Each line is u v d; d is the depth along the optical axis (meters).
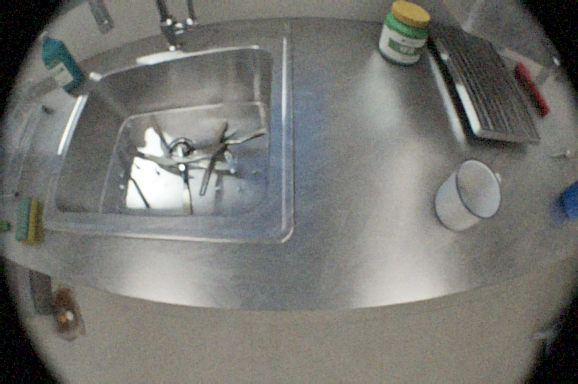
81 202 0.500
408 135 0.436
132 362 1.050
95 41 0.519
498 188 0.318
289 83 0.471
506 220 0.379
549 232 0.365
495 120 0.399
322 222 0.385
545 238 0.361
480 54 0.505
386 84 0.478
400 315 1.155
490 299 1.143
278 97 0.461
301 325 1.154
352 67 0.492
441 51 0.485
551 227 0.368
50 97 0.519
